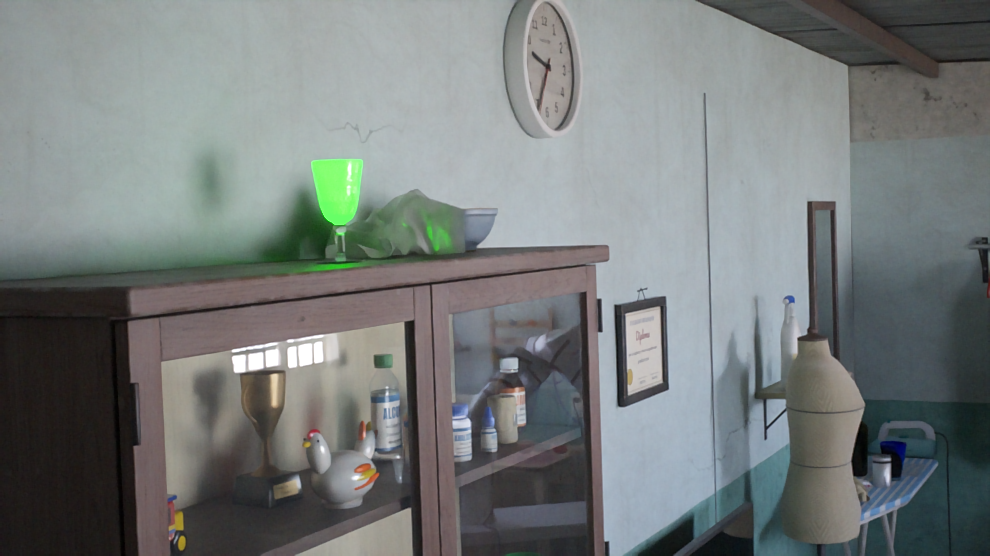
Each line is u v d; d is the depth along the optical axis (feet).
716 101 12.704
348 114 6.891
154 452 4.138
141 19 5.478
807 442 12.601
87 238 5.204
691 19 12.039
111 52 5.322
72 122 5.136
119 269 5.365
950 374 17.754
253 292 4.495
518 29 8.516
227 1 5.990
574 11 9.590
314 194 6.600
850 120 18.179
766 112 14.322
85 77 5.197
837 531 12.488
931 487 17.948
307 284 4.782
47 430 4.209
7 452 4.299
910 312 17.958
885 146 17.980
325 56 6.704
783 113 14.987
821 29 14.431
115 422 4.077
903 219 17.936
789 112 15.236
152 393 4.133
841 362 17.599
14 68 4.879
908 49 15.455
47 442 4.211
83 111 5.187
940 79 17.597
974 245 16.648
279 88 6.344
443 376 5.819
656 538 11.036
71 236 5.127
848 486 12.673
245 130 6.104
